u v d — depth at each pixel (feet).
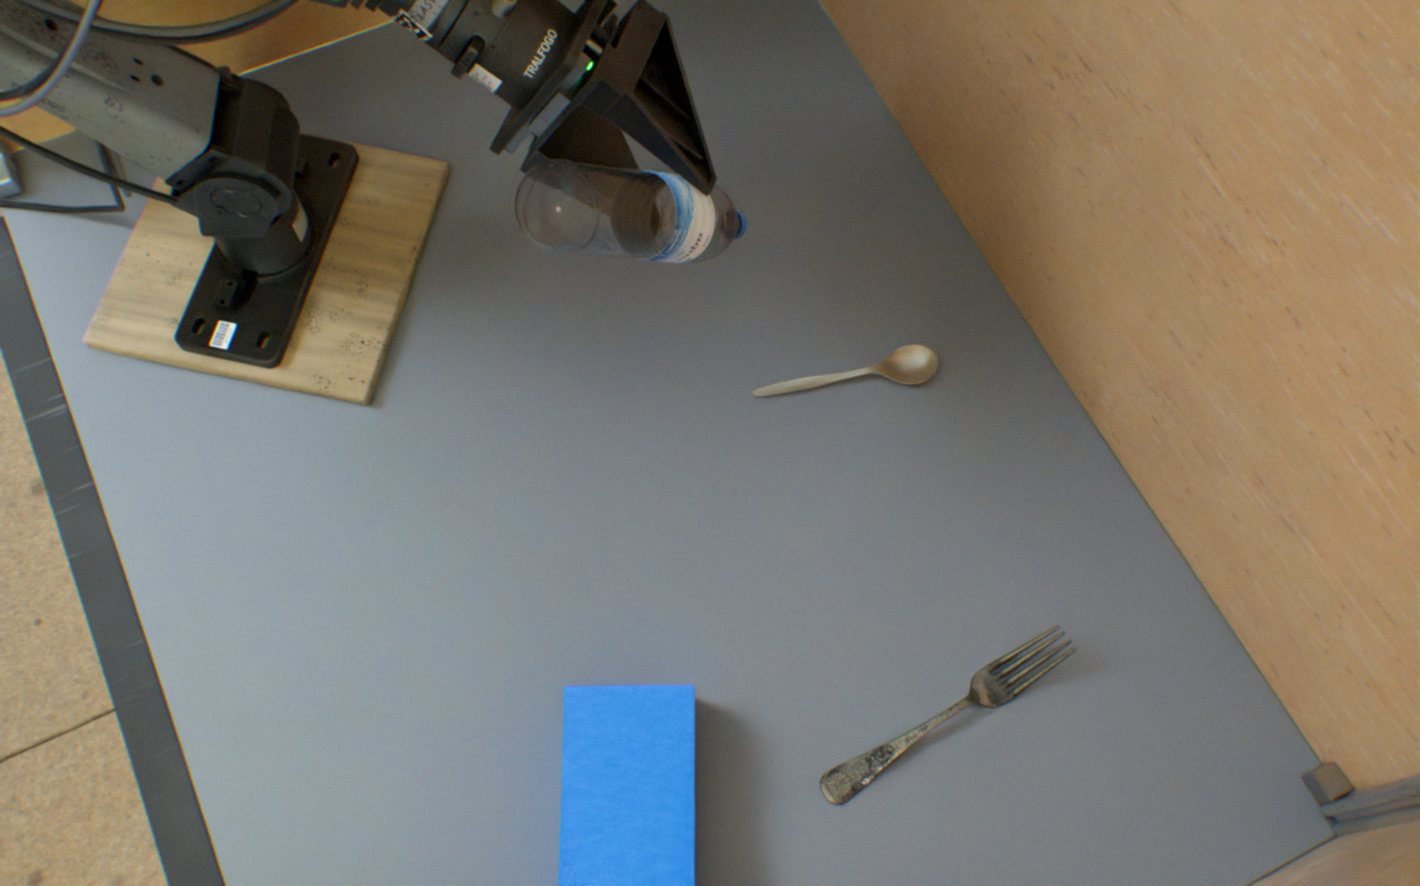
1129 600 2.793
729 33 3.372
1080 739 2.673
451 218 3.126
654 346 3.005
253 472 2.852
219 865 2.535
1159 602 2.794
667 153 2.264
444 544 2.798
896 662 2.723
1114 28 2.297
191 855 2.546
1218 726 2.692
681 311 3.044
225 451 2.870
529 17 2.194
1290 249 2.107
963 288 3.090
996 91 2.758
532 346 2.996
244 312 2.930
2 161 3.079
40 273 3.032
